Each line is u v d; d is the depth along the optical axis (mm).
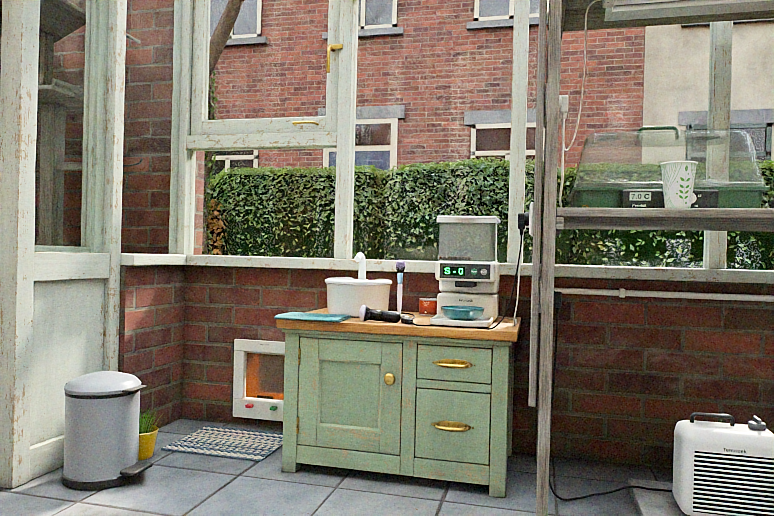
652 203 1501
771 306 1862
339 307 1888
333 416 1788
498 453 1659
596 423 1988
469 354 1681
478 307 1791
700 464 1425
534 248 1459
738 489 1407
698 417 1913
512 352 2007
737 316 1885
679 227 1738
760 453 1397
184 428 2234
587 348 1995
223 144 2346
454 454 1691
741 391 1882
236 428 2238
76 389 1641
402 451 1727
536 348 1458
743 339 1881
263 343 2267
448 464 1694
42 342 1745
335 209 2233
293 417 1808
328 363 1792
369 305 1879
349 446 1767
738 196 1486
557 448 2019
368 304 1878
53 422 1792
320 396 1796
